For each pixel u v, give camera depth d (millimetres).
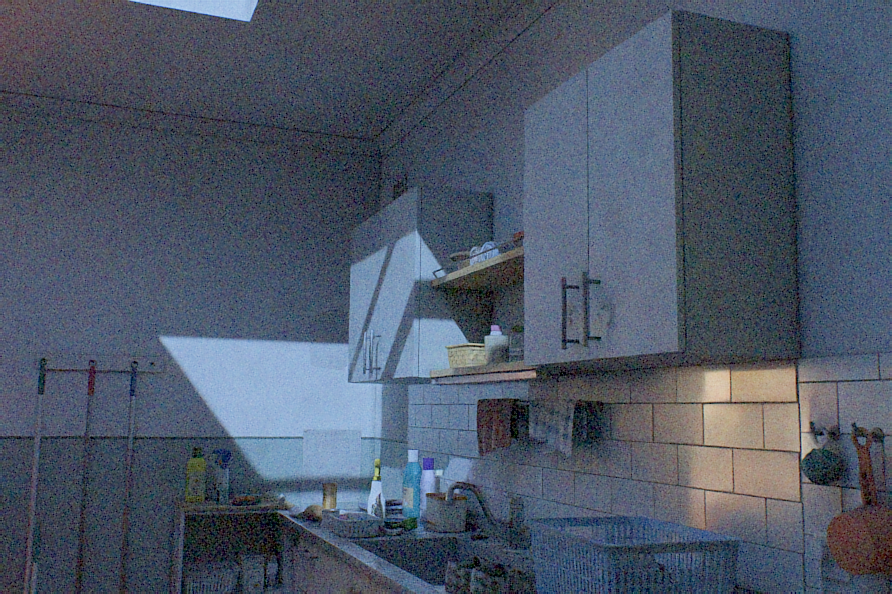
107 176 4148
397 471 4109
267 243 4395
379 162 4668
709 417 2021
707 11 2138
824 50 1775
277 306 4378
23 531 3849
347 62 3578
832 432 1669
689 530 1883
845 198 1701
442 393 3598
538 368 2349
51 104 4069
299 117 4261
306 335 4416
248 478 4231
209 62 3599
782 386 1811
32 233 3999
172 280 4204
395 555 2927
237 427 4239
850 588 1618
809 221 1785
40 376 3857
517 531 2729
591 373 2517
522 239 2599
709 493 2004
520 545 2726
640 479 2261
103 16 3188
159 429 4106
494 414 2935
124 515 3922
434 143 3906
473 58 3468
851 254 1679
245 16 3208
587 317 1928
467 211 3225
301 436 4349
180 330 4192
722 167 1761
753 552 1861
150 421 4096
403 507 3561
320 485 4353
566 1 2822
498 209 3219
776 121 1828
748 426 1898
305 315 4426
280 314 4379
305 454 4344
